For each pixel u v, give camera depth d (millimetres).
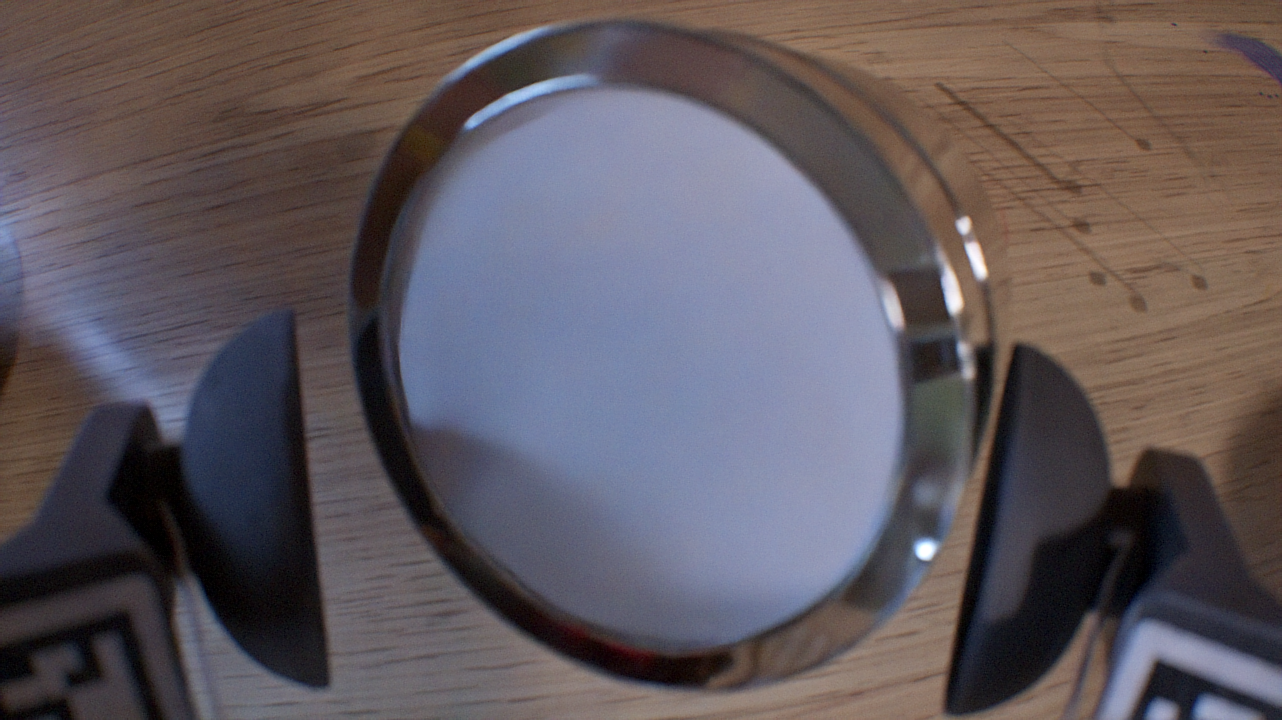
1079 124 266
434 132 93
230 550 74
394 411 106
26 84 328
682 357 87
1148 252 239
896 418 78
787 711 187
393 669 197
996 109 270
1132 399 216
